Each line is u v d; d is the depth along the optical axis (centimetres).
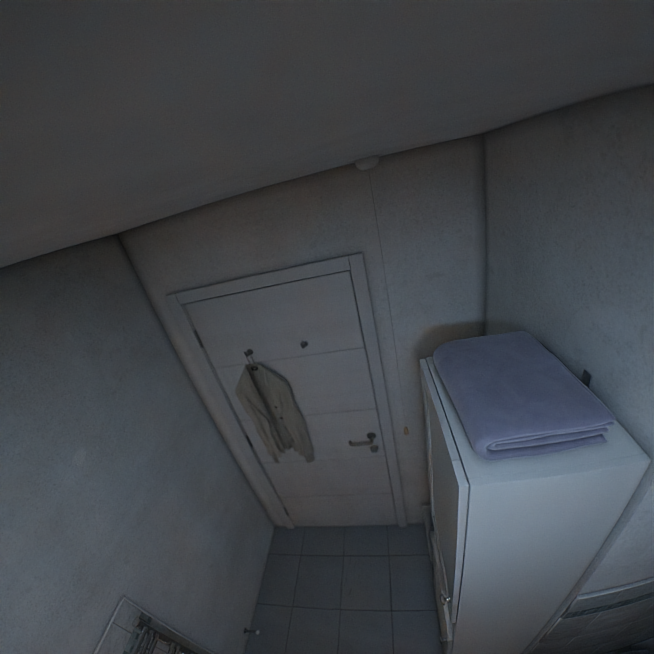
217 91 14.4
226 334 143.0
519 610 78.0
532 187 70.5
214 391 159.6
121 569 97.1
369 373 144.2
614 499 48.5
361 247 115.5
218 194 82.8
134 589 99.8
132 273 130.1
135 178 29.0
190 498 142.2
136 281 131.8
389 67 16.9
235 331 141.5
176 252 125.3
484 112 43.9
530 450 50.7
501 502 51.2
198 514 145.4
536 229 72.6
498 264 100.7
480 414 53.6
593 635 86.4
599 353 55.8
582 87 32.5
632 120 36.9
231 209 114.1
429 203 104.9
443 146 95.6
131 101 12.4
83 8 5.9
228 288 128.8
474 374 63.2
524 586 68.8
